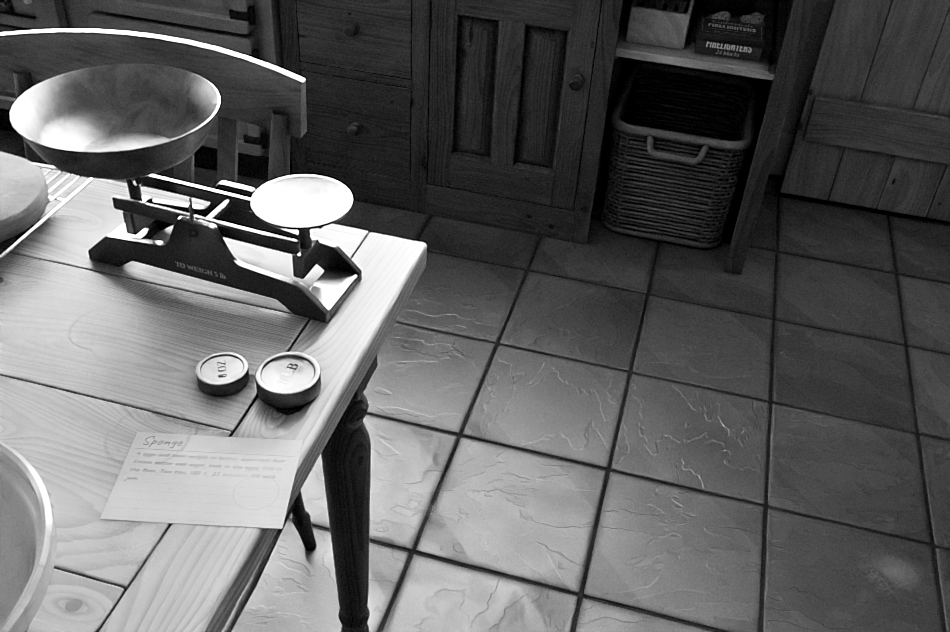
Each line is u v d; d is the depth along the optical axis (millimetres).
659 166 2420
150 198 1074
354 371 955
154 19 2391
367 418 1971
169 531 783
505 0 2191
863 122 2570
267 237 983
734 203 2739
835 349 2231
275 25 2373
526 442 1940
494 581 1668
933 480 1914
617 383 2097
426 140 2461
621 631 1601
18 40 1248
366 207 2621
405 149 2500
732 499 1849
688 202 2461
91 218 1143
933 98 2503
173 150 949
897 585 1705
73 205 1163
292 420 891
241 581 768
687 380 2117
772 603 1661
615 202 2520
